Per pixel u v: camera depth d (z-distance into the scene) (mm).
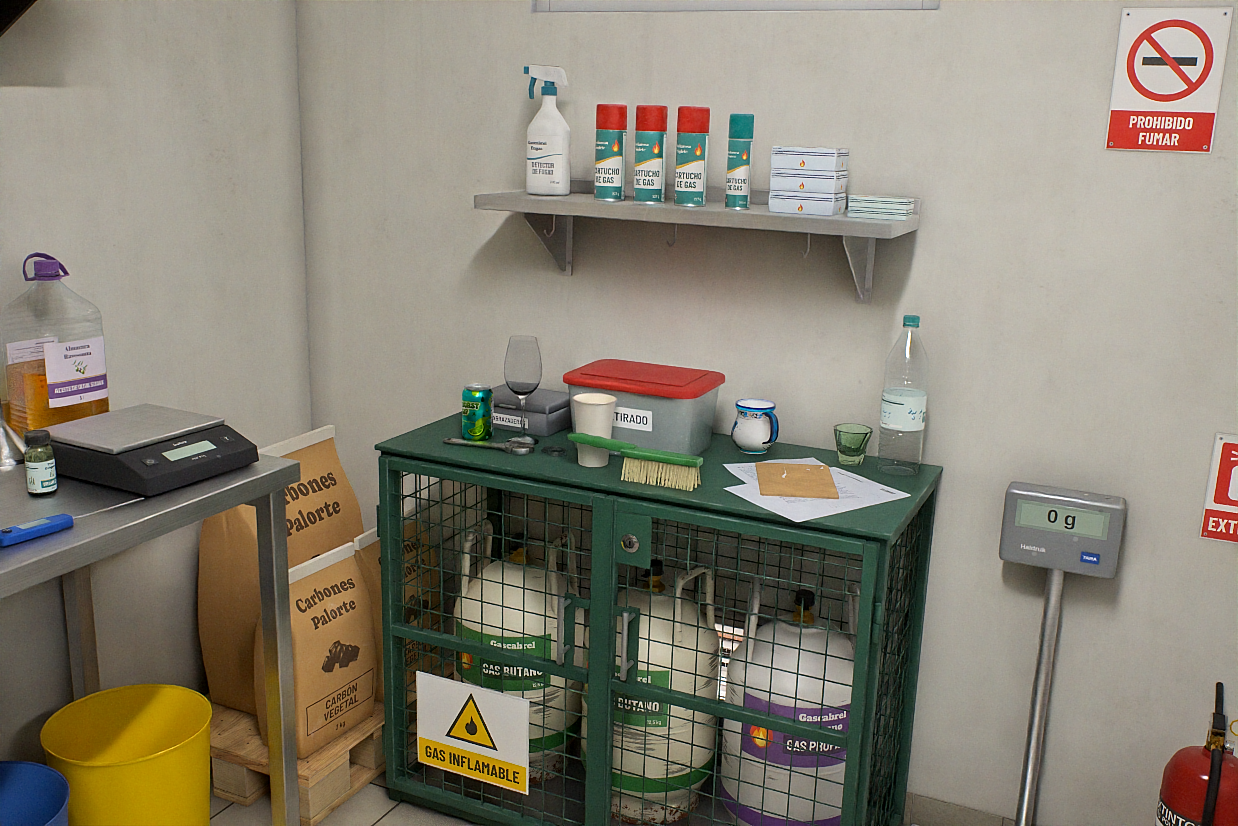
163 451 2038
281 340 3028
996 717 2545
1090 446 2341
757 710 2250
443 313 2927
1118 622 2392
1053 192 2269
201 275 2751
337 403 3132
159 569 2755
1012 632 2490
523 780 2502
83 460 2015
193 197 2697
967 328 2393
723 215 2310
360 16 2843
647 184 2420
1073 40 2197
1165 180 2183
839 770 2375
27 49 2269
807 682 2333
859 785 2201
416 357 2991
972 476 2454
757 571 2688
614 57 2590
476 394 2518
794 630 2401
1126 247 2235
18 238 2306
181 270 2693
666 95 2558
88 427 2097
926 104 2333
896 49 2335
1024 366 2362
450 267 2889
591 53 2611
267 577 2222
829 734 2175
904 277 2425
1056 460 2375
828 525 2102
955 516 2488
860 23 2353
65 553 1743
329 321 3084
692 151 2362
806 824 2386
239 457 2125
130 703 2381
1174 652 2358
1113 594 2384
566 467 2382
